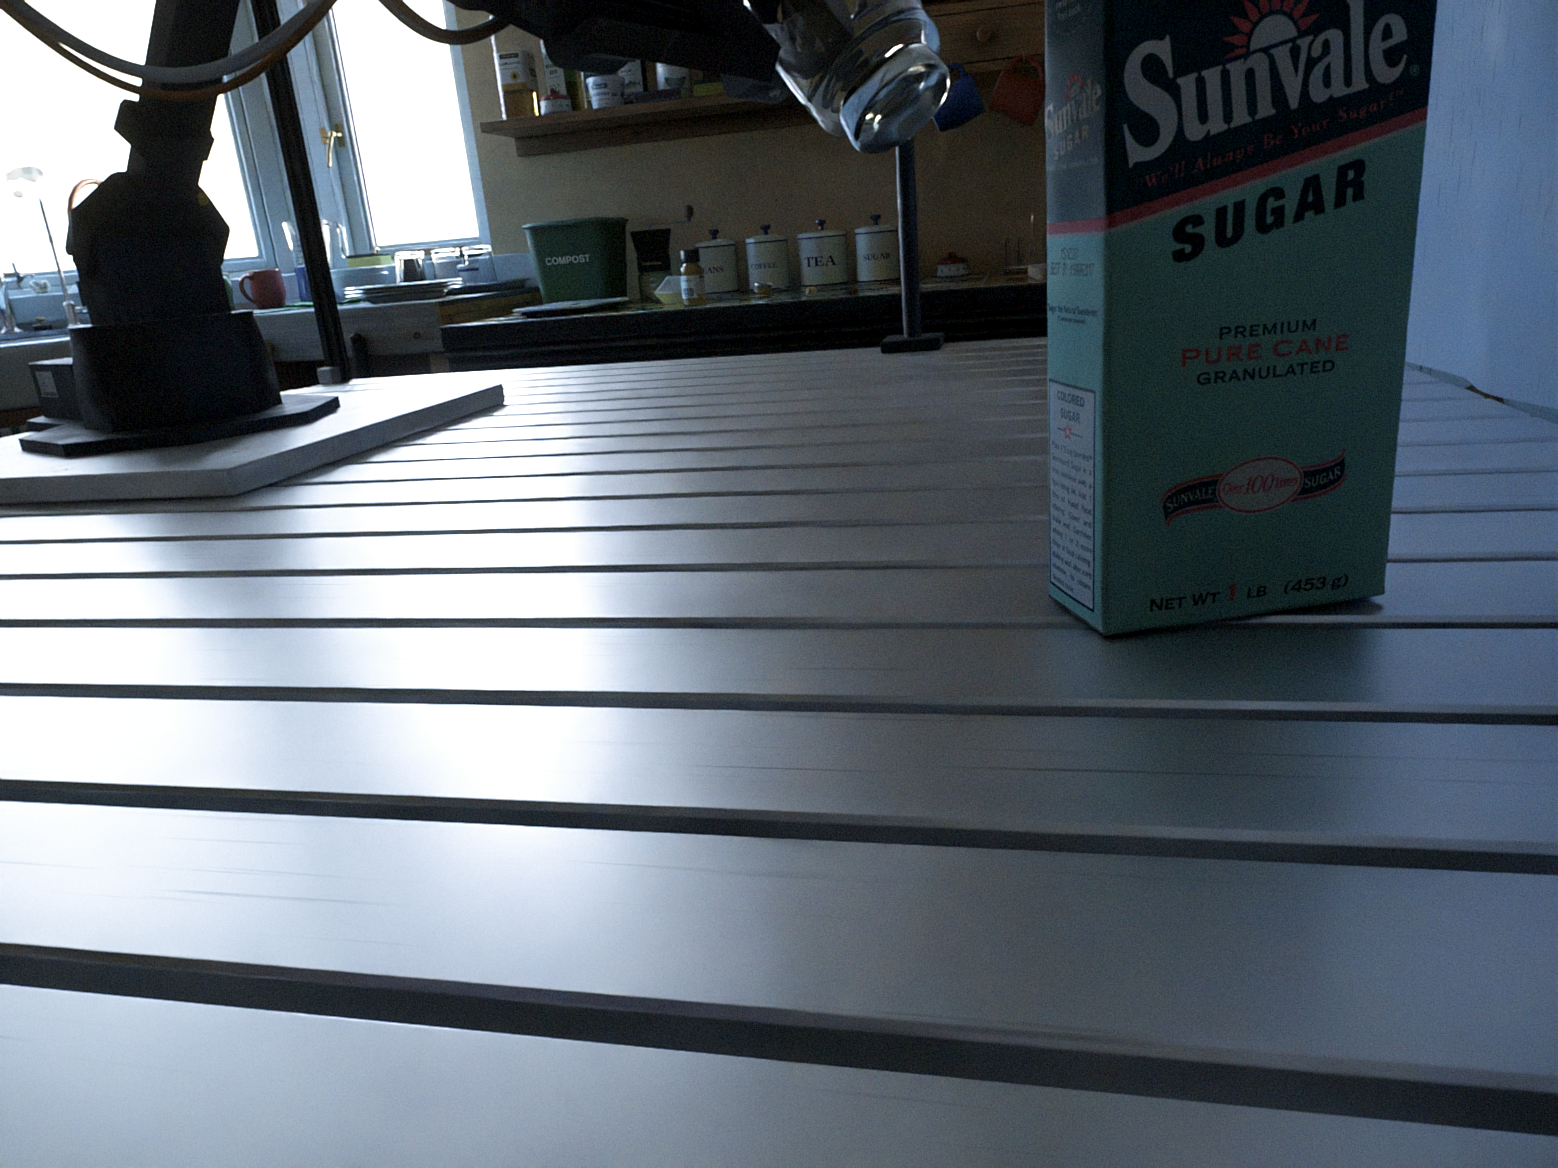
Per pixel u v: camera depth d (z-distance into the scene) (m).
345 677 0.328
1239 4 0.261
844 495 0.503
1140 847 0.212
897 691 0.284
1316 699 0.259
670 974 0.180
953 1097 0.150
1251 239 0.276
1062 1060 0.160
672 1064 0.160
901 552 0.406
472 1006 0.182
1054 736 0.252
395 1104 0.157
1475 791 0.214
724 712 0.280
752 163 2.454
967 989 0.171
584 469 0.619
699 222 2.521
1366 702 0.255
